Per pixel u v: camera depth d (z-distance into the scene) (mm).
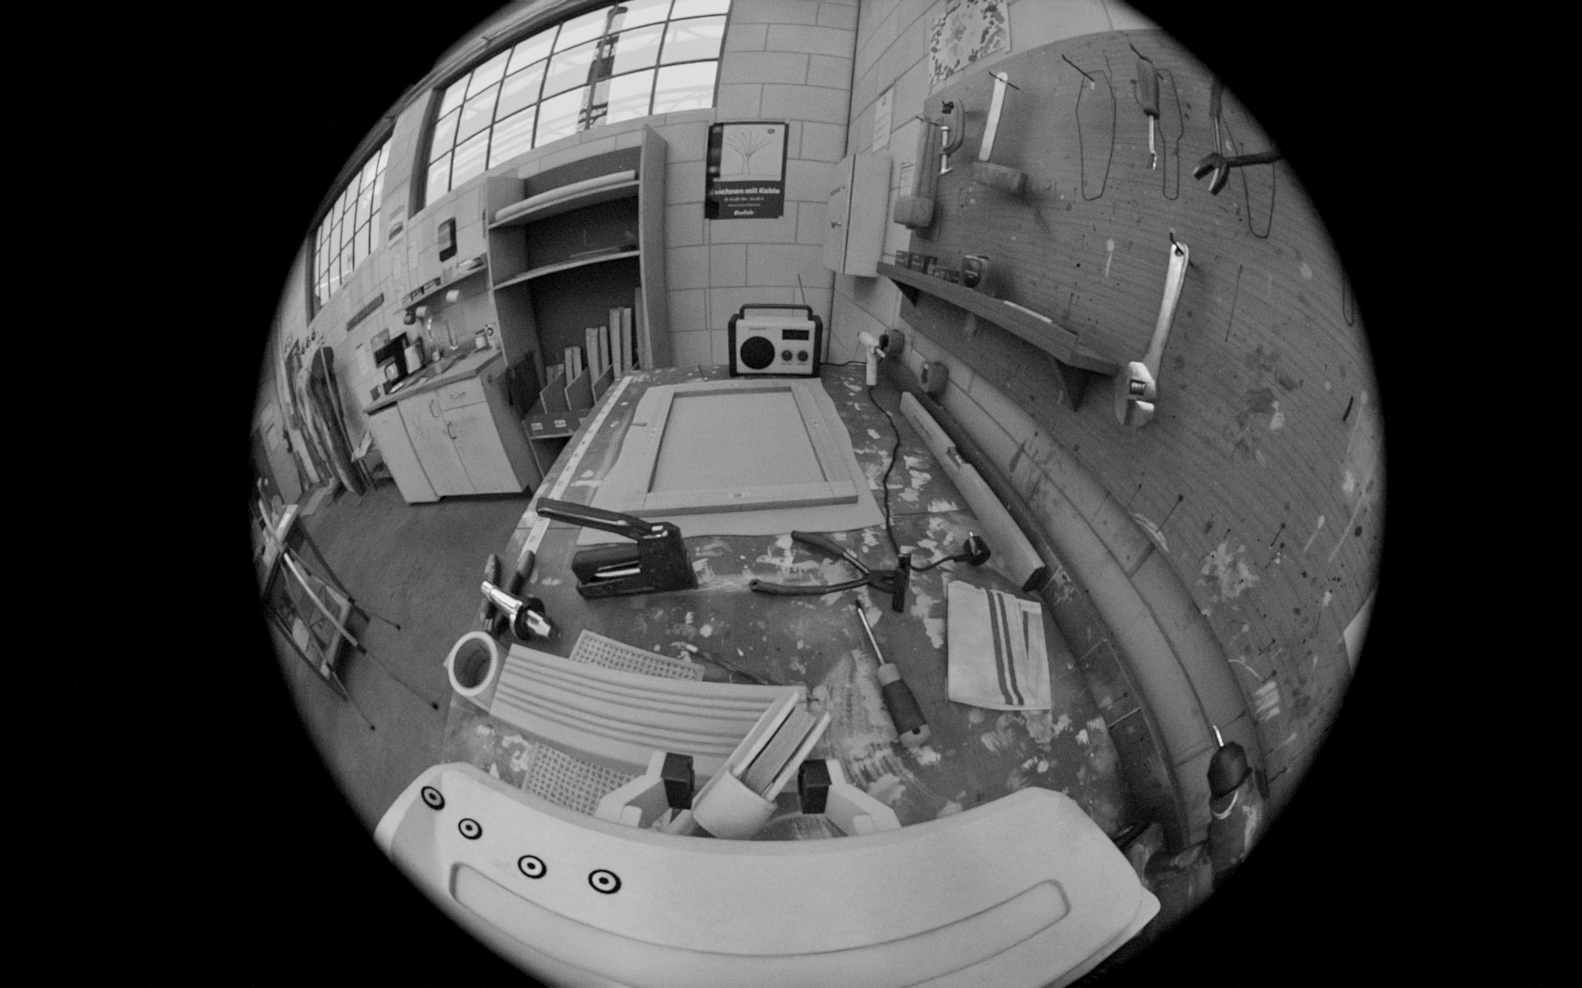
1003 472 608
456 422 1270
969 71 361
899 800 258
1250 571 138
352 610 578
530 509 527
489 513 1595
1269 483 121
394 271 835
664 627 401
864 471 692
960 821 65
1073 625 392
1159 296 221
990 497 575
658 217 1337
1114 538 358
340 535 951
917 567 512
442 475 1421
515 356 1417
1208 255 136
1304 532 75
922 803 253
